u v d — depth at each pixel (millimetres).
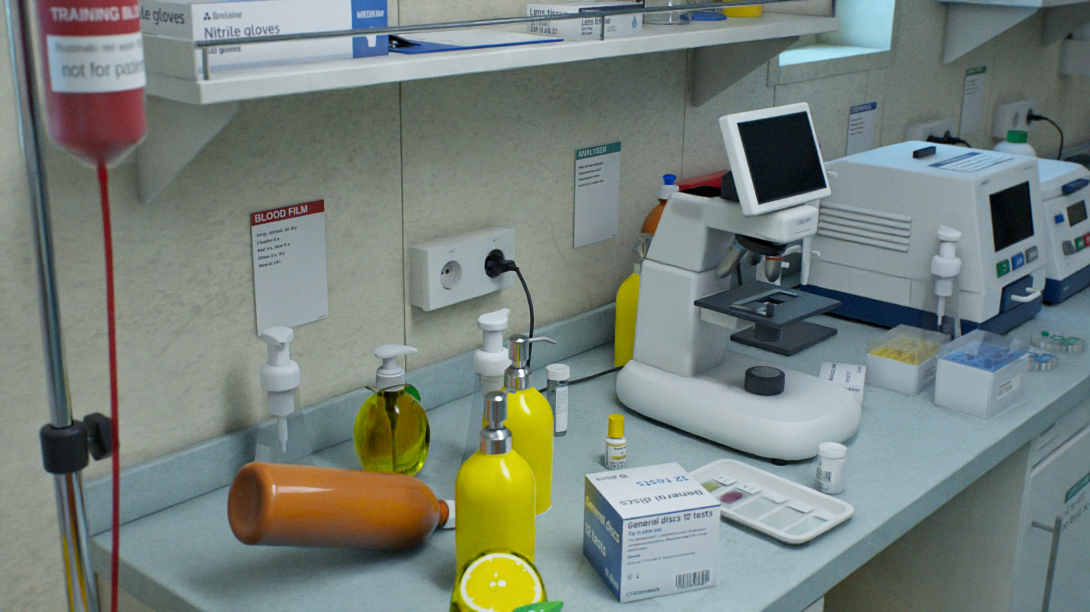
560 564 1304
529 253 1808
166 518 1388
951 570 1937
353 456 1552
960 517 1907
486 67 1352
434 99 1605
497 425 1211
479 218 1714
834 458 1454
